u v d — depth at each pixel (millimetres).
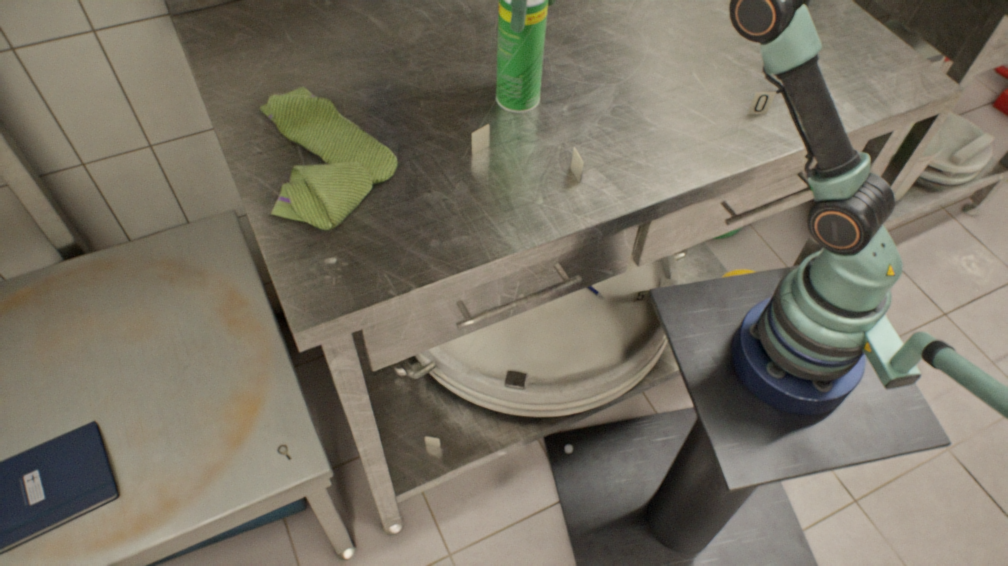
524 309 1154
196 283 1371
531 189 1000
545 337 1598
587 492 1668
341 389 1048
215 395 1238
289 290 885
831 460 980
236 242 1431
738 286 1144
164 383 1247
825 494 1704
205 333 1308
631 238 1139
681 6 1269
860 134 1121
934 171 2038
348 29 1191
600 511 1644
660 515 1546
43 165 1311
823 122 776
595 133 1071
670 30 1227
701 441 1255
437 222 958
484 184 1002
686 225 1189
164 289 1360
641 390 1643
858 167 788
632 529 1623
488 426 1552
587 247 1098
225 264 1399
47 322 1307
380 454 1272
